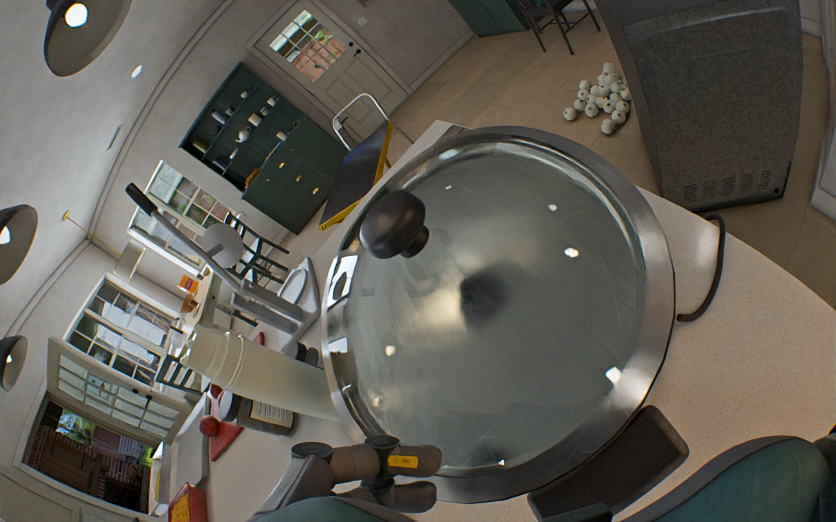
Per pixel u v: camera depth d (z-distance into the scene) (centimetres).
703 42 39.7
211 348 29.2
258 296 57.7
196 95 297.5
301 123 326.5
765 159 50.9
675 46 45.7
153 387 274.6
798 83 24.8
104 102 172.8
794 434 6.3
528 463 9.5
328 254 76.2
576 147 16.3
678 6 37.7
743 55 33.9
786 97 31.2
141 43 166.1
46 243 179.1
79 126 153.1
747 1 21.8
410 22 342.4
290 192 362.7
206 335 29.2
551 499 10.2
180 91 286.2
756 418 10.3
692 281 20.5
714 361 15.8
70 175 179.5
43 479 78.2
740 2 23.7
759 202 64.8
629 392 8.5
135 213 335.8
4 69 40.4
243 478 50.9
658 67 53.3
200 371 27.6
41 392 131.3
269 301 59.3
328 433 43.0
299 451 9.2
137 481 302.7
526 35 269.5
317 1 291.2
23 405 104.4
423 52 369.7
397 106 398.5
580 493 9.5
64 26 27.0
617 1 55.2
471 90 279.9
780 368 10.2
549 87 197.0
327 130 382.8
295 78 335.3
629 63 67.4
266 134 353.9
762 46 27.5
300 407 33.9
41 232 160.8
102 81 148.2
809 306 9.4
